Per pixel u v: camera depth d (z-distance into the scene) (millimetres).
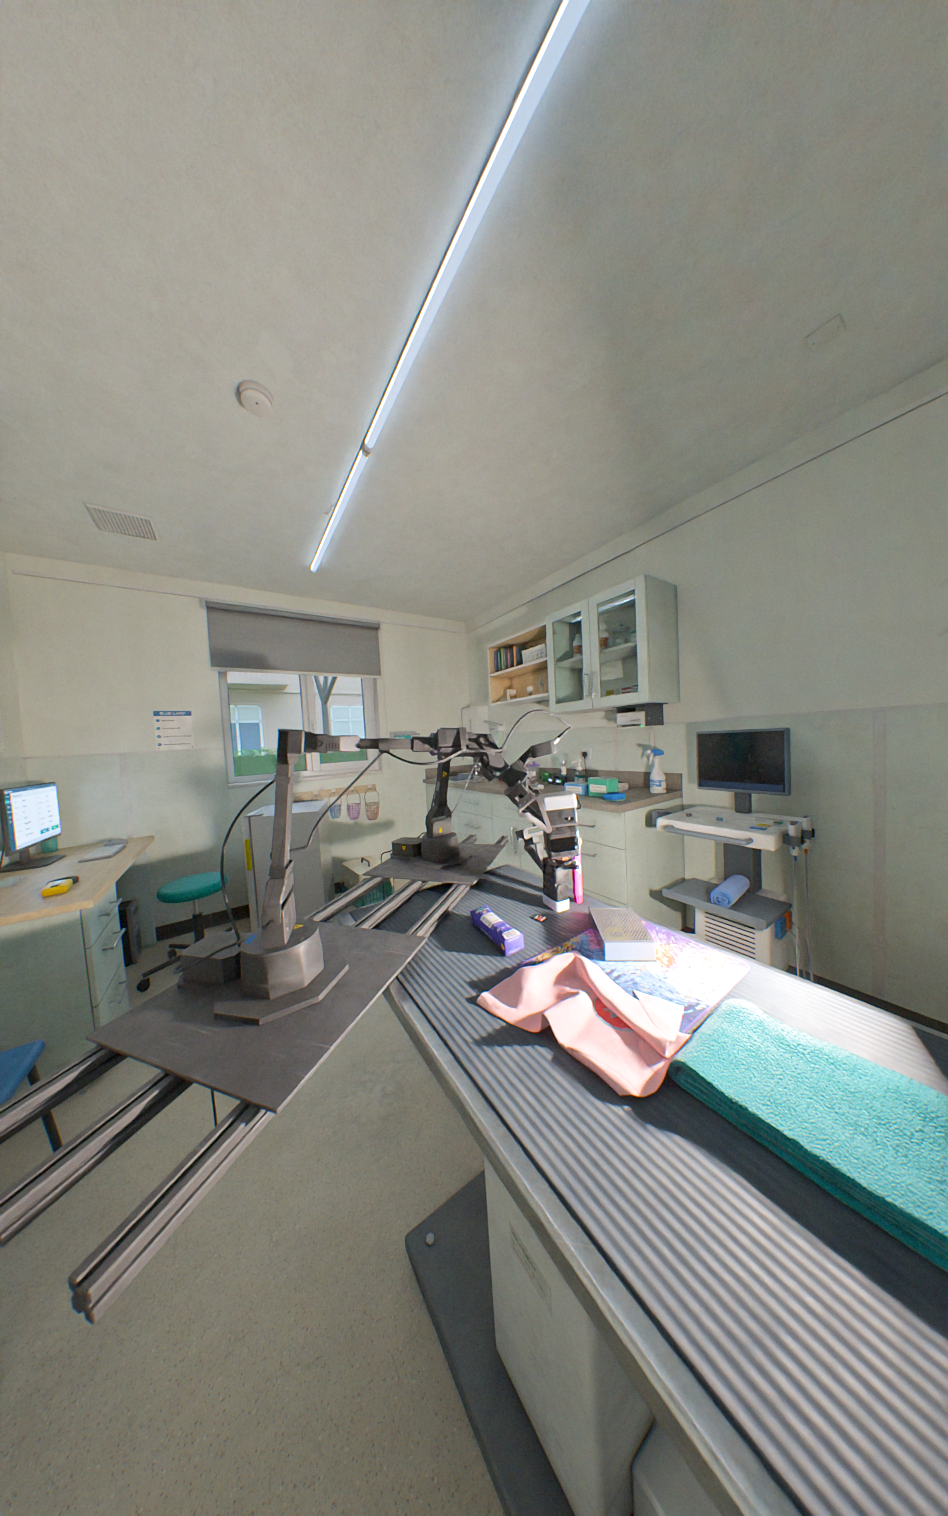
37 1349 749
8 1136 419
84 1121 1248
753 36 628
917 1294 273
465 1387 665
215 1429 653
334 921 2648
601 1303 284
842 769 1551
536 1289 574
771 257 952
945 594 1293
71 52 597
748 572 1777
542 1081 469
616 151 759
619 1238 316
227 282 941
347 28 601
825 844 1614
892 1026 521
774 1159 368
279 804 621
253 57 621
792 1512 198
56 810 2072
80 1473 608
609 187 812
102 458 1474
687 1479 515
